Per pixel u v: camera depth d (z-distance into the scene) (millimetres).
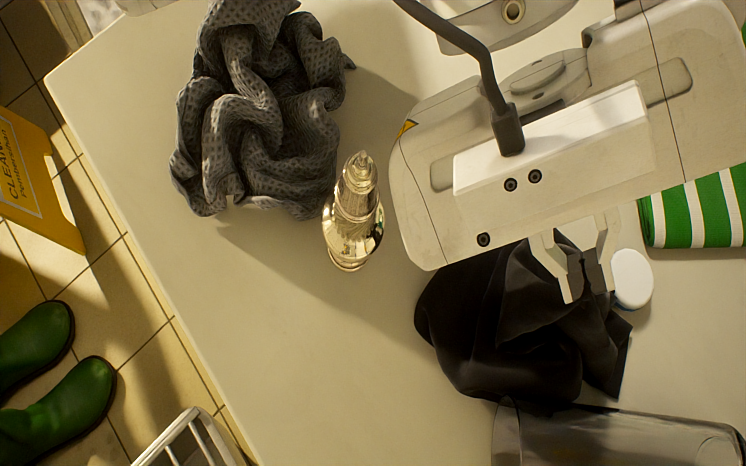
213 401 1327
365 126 500
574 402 453
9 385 1276
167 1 378
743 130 301
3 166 1205
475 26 294
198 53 478
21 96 1479
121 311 1362
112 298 1368
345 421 439
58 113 1474
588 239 487
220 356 446
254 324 453
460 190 289
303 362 448
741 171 500
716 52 292
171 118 492
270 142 472
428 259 376
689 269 485
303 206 451
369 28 524
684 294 480
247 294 459
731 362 468
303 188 456
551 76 322
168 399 1320
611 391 453
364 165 356
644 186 325
